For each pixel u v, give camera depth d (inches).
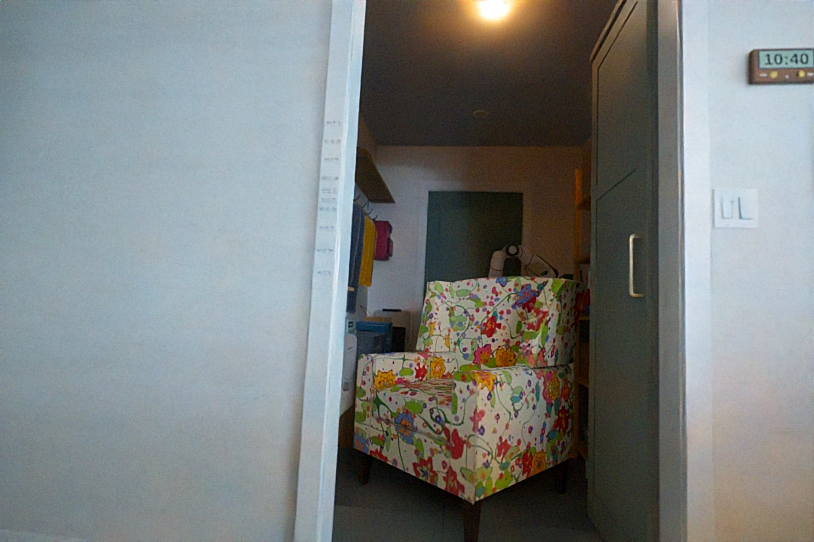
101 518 50.96
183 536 49.67
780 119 46.92
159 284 53.05
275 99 53.77
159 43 56.37
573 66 106.14
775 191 46.26
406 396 72.02
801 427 43.79
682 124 47.56
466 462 61.24
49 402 53.13
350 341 82.79
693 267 45.79
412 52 103.66
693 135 47.12
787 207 45.97
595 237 72.95
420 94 123.62
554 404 76.37
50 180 56.17
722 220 46.34
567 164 155.57
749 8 48.45
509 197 156.80
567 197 154.42
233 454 49.96
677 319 46.51
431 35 96.92
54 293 54.51
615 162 65.44
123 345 52.79
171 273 53.02
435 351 92.77
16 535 51.38
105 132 55.96
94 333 53.37
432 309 94.69
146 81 56.03
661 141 51.96
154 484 50.65
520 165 157.42
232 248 52.46
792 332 44.73
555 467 80.74
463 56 104.26
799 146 46.44
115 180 55.12
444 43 99.57
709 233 45.95
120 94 56.27
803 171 46.15
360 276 128.76
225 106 54.43
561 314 77.37
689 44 48.13
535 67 107.37
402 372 83.90
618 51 66.06
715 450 44.45
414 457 68.99
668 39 51.19
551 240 153.56
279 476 49.13
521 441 68.43
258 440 49.80
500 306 91.32
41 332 54.18
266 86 54.08
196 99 54.98
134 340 52.70
